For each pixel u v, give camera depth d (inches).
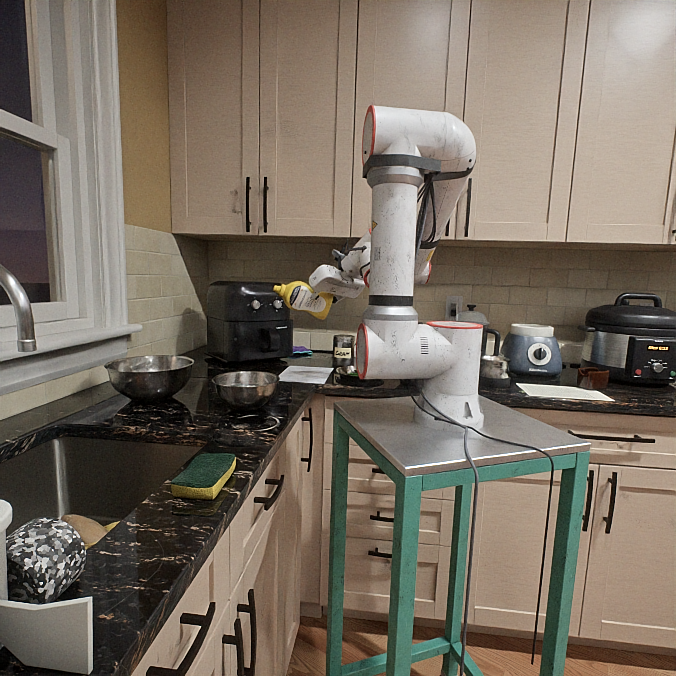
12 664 14.38
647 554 52.22
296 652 55.88
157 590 17.92
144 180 57.04
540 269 71.35
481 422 34.70
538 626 54.76
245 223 63.10
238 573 29.61
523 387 54.47
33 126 41.48
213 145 62.40
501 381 53.65
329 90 59.55
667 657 56.93
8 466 32.21
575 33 54.91
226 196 63.20
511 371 61.53
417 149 31.61
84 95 46.54
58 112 45.96
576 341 72.26
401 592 28.28
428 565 55.68
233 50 60.29
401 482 27.58
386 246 32.42
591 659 56.26
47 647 14.06
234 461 28.69
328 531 56.30
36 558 15.66
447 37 56.95
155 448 36.24
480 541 54.43
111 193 49.71
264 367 61.41
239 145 61.98
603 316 59.38
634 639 53.55
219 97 61.38
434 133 31.37
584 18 54.57
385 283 32.69
